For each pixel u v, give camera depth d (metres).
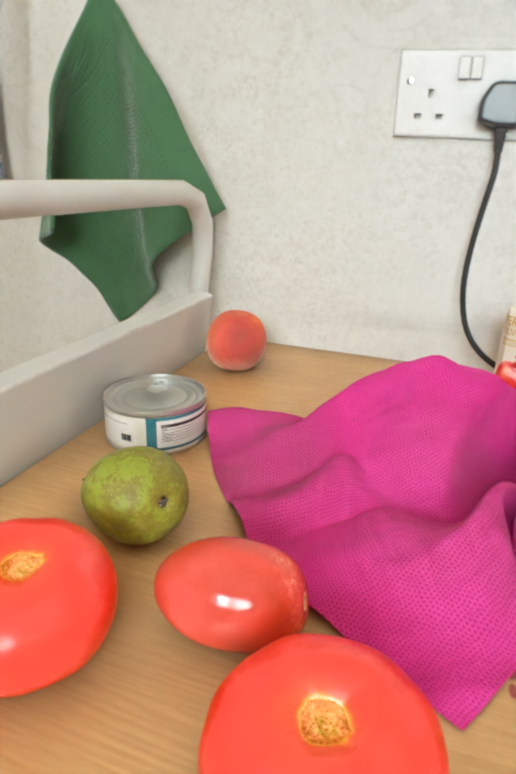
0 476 0.367
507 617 0.255
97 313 0.792
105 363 0.455
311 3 0.560
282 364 0.630
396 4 0.534
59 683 0.226
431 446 0.363
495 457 0.392
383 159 0.590
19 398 0.362
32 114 0.717
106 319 0.790
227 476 0.387
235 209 0.667
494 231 0.577
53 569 0.217
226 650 0.232
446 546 0.274
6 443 0.363
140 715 0.214
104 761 0.195
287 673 0.173
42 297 0.817
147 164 0.608
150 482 0.292
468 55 0.522
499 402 0.394
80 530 0.243
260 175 0.643
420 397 0.386
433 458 0.360
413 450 0.363
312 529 0.333
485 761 0.199
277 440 0.397
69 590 0.211
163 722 0.212
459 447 0.370
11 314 0.850
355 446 0.400
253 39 0.592
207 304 0.632
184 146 0.604
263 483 0.377
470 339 0.581
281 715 0.162
